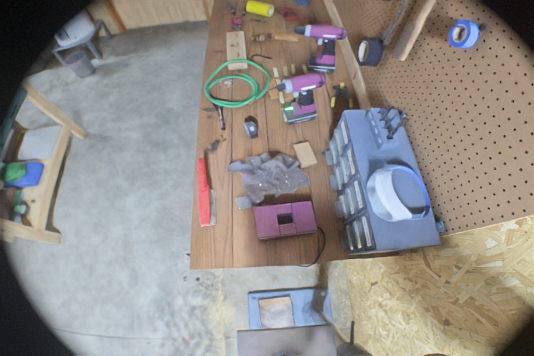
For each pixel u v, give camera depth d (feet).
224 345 4.703
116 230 5.588
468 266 1.767
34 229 4.661
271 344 2.055
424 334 2.342
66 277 5.079
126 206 5.834
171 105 7.112
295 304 4.957
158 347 4.621
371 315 3.878
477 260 1.674
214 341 4.733
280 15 4.465
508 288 1.379
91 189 5.980
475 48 1.402
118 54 8.073
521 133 1.195
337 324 4.940
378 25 2.669
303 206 2.657
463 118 1.633
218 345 4.704
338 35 3.143
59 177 6.086
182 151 6.490
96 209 5.774
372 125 2.321
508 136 1.285
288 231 2.543
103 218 5.690
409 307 2.671
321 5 4.672
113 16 7.733
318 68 3.738
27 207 4.764
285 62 3.894
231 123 3.376
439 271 2.134
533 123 1.108
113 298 4.972
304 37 4.184
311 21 4.390
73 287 5.001
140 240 5.519
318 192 2.998
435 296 2.187
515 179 1.266
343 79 3.775
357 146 2.299
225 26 4.280
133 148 6.493
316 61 3.641
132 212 5.780
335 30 3.099
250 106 3.502
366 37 2.591
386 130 2.207
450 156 1.816
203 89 3.615
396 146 2.313
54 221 5.599
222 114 3.359
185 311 4.950
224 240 2.735
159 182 6.115
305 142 3.172
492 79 1.328
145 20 8.467
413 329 2.567
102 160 6.324
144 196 5.953
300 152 3.110
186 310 4.959
